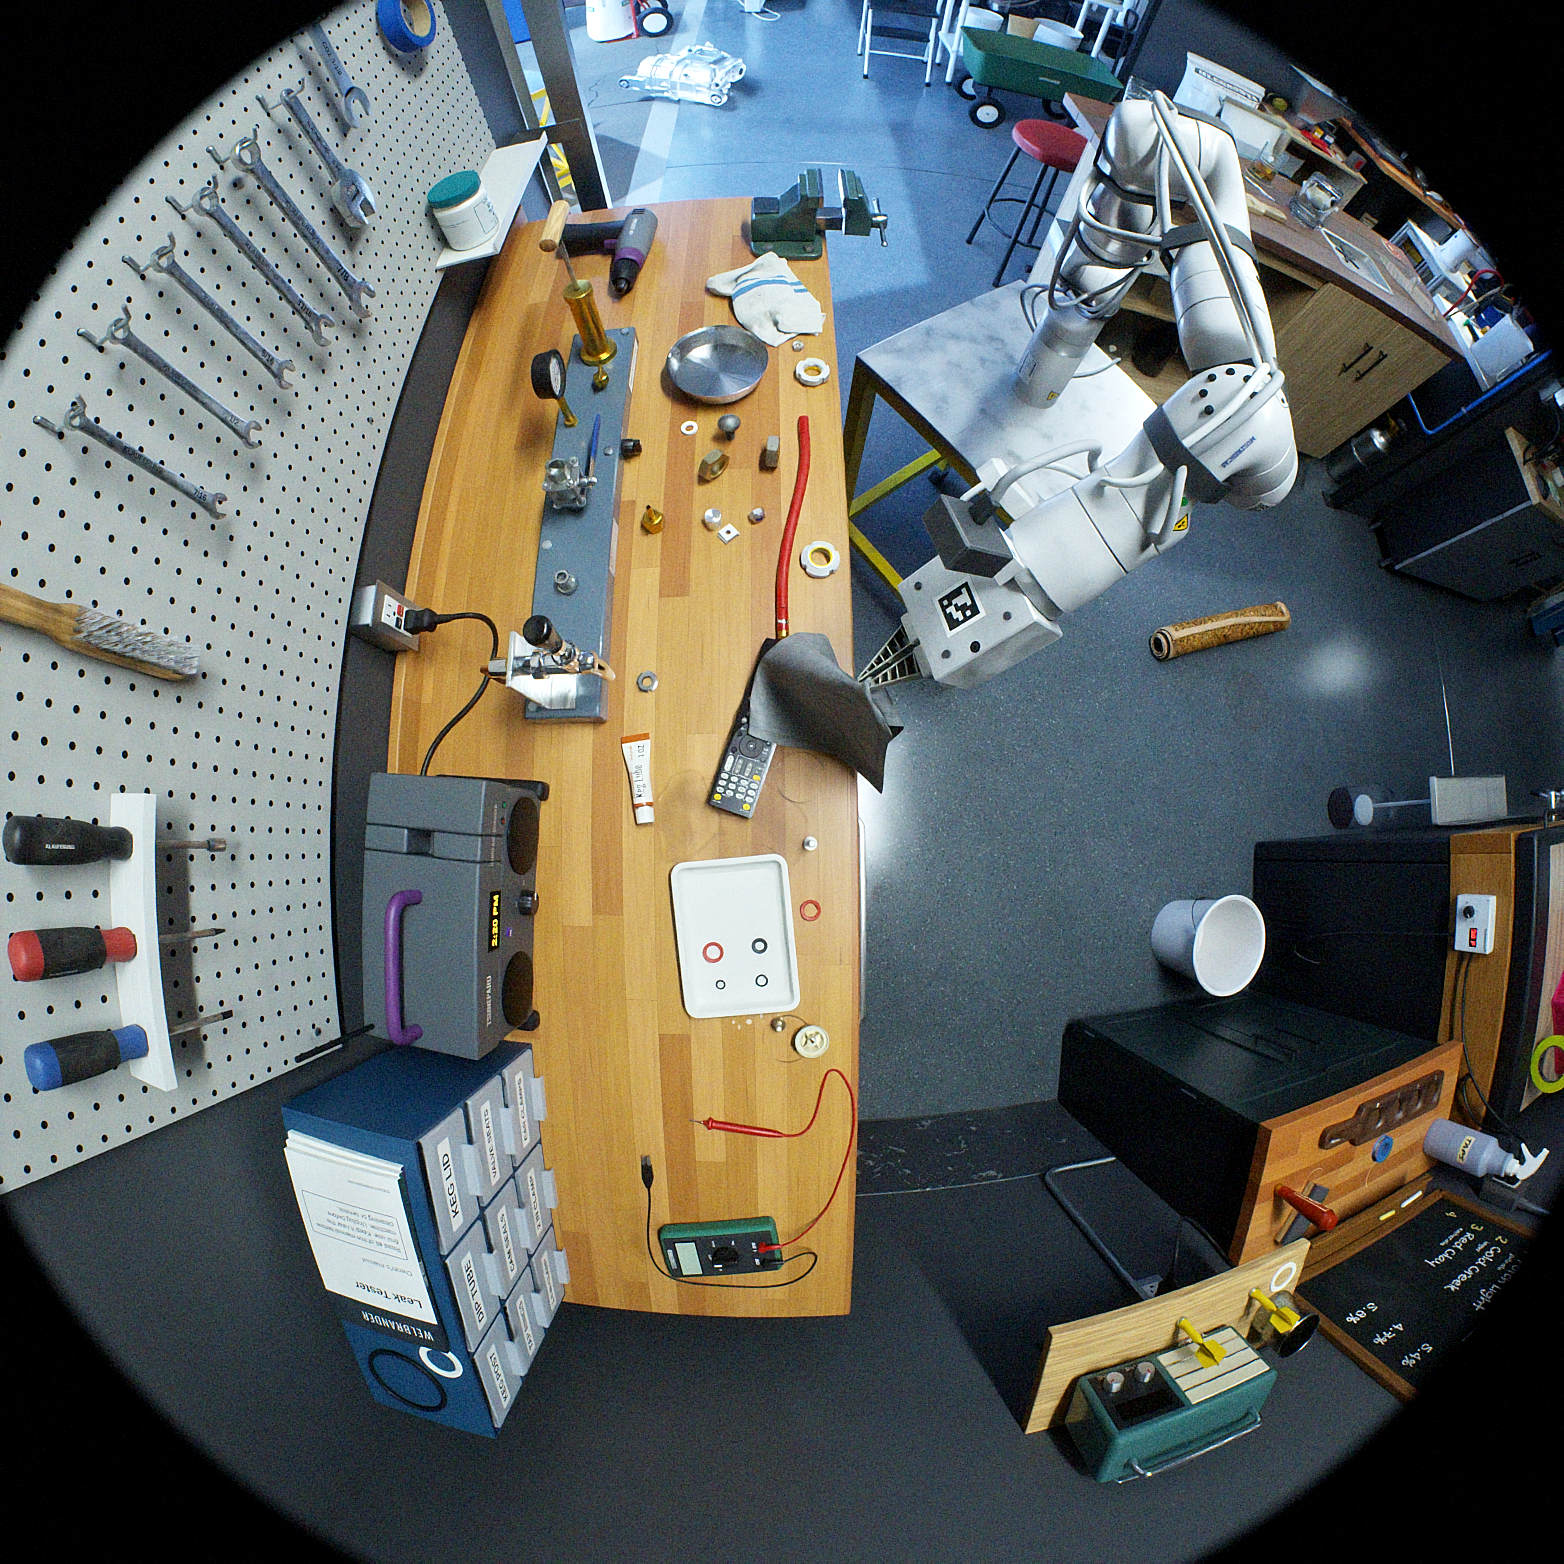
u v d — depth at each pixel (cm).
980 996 160.0
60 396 16.8
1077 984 160.1
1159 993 159.7
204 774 37.6
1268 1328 44.4
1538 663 172.5
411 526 72.4
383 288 50.9
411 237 52.5
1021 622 37.9
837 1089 71.4
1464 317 96.7
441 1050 54.7
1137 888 162.6
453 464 78.1
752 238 81.0
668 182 188.7
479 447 79.3
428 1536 26.3
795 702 71.7
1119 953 160.9
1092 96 159.6
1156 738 166.6
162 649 30.5
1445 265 96.7
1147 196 30.9
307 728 51.9
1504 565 128.7
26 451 15.5
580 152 79.8
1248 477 27.1
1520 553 116.0
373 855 56.5
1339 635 170.7
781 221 77.1
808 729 73.4
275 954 45.3
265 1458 20.8
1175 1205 91.9
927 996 160.0
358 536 57.9
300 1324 35.3
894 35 180.5
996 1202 109.7
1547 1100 60.5
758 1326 76.2
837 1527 36.2
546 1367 61.7
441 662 76.2
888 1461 46.5
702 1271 65.5
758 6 207.0
